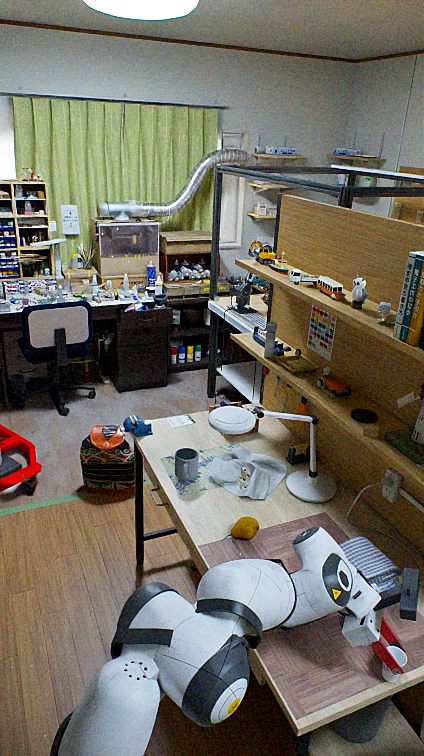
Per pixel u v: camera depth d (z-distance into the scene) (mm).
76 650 2017
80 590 2278
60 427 3497
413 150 4045
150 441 2033
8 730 1741
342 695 1139
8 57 3536
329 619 1317
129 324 3650
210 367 3862
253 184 4466
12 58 3547
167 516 2738
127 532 2617
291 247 1968
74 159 3849
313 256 1847
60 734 729
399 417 1555
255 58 4161
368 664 1209
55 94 3654
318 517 1668
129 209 3911
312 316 1899
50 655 1993
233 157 4101
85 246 4170
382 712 1502
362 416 1551
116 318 3736
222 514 1663
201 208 4434
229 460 1930
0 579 2314
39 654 1995
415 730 1650
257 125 4380
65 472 3047
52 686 1884
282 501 1734
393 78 4135
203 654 713
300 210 1883
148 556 2476
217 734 1758
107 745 670
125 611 790
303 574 1057
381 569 1375
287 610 850
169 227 4332
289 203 1942
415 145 4021
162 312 3711
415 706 1658
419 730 1649
